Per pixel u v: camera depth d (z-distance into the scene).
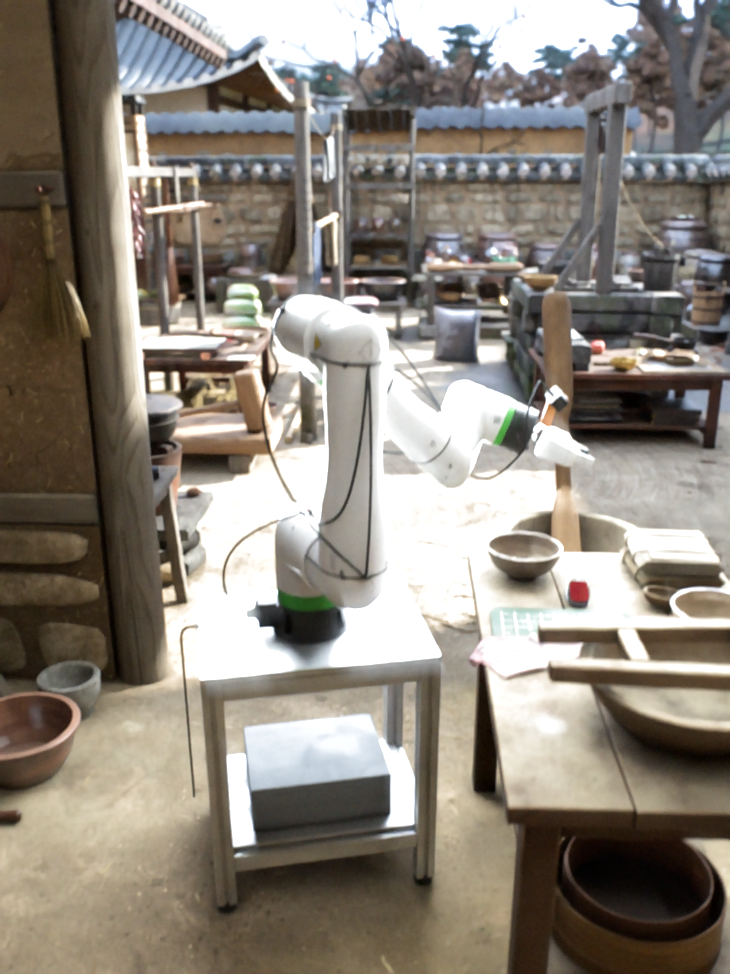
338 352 1.442
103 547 2.548
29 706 2.362
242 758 2.063
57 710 2.350
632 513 3.984
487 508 4.052
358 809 1.860
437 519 3.925
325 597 1.743
